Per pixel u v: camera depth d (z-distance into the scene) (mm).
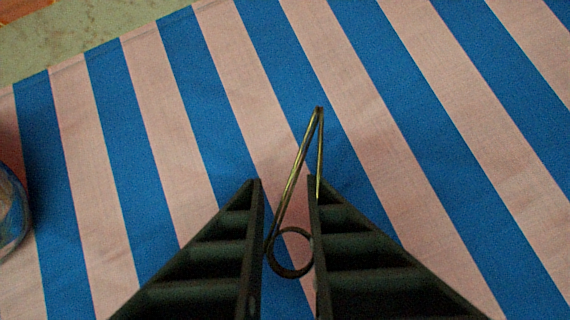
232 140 221
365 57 225
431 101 210
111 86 247
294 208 203
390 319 77
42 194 230
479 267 180
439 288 66
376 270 71
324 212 91
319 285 68
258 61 236
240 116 226
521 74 206
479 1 224
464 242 185
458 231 187
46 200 229
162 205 216
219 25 249
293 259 195
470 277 179
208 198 213
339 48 229
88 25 268
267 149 216
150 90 242
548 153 191
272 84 229
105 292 205
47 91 255
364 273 70
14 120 251
